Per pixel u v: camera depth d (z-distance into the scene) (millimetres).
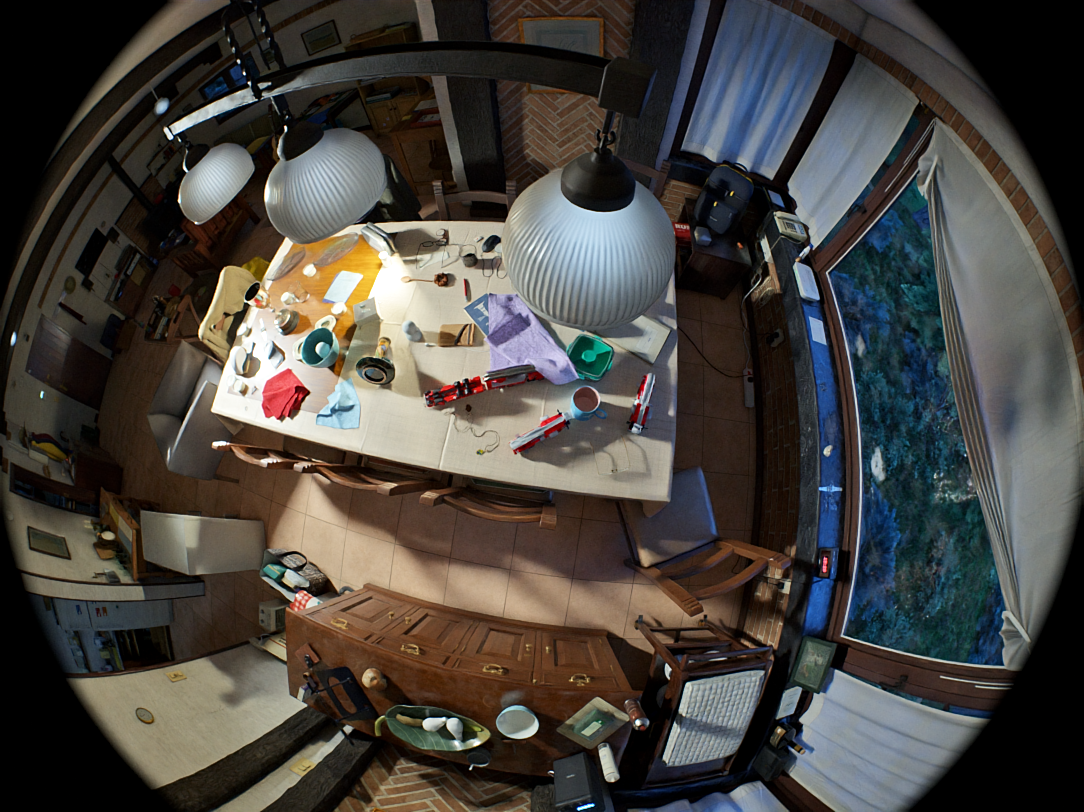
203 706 516
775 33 686
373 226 1439
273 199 424
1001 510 263
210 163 442
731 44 879
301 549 1811
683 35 897
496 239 1498
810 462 1283
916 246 3011
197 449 1450
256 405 1308
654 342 1347
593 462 1230
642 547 1420
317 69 231
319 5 1170
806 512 1236
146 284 2682
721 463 1967
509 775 922
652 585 1765
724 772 748
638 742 1112
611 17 948
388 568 1800
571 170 355
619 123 1644
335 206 476
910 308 2516
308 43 1666
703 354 2183
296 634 972
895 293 2608
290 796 316
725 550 1279
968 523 1646
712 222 1884
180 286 2618
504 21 1034
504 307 1389
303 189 422
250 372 1360
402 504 1917
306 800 340
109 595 582
